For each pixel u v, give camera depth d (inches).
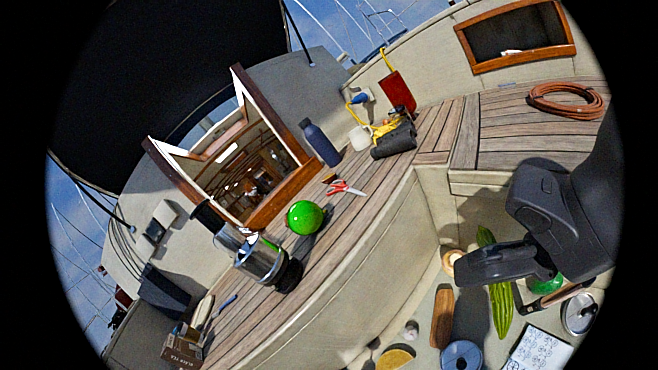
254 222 26.21
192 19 10.30
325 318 9.08
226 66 32.64
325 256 10.99
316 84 32.85
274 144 136.41
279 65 27.49
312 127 24.24
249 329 8.31
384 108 30.31
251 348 6.49
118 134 11.46
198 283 21.35
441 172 10.59
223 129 44.06
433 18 10.49
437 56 14.77
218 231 7.92
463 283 4.01
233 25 19.53
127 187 12.50
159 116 23.41
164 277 16.53
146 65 9.47
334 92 35.63
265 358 6.49
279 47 32.21
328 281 9.18
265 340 7.08
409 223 13.18
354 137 23.89
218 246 16.88
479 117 10.07
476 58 13.53
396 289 13.75
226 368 5.02
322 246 12.22
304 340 8.24
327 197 19.22
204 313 13.19
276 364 6.93
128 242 12.01
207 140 39.62
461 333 8.17
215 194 104.19
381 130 21.99
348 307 10.18
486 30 8.44
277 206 28.44
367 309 11.55
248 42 28.55
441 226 15.72
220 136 43.18
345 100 37.17
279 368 7.04
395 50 18.74
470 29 10.32
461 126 11.25
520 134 5.47
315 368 9.10
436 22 10.78
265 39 29.56
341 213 14.42
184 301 16.93
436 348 8.05
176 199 19.56
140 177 14.49
